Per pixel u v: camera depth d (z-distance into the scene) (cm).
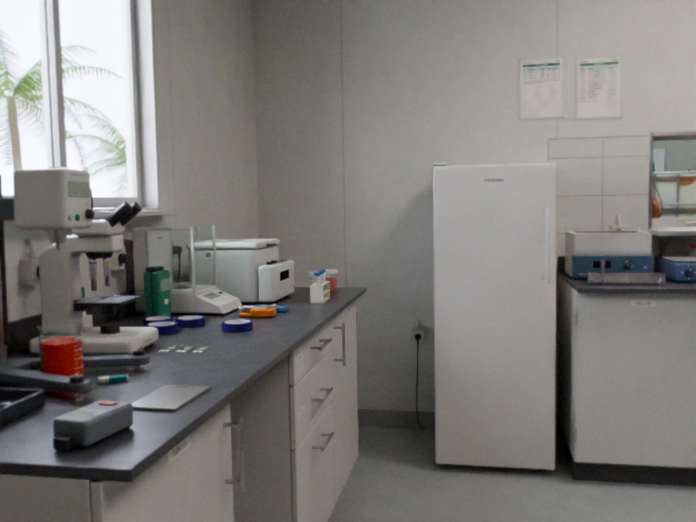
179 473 129.8
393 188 386.8
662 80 356.4
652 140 359.2
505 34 369.1
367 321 395.5
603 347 304.9
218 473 149.2
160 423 122.9
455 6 372.9
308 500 228.1
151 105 273.3
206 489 142.6
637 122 360.2
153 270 233.9
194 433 136.7
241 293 268.1
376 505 295.7
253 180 394.4
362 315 395.8
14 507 105.6
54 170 145.2
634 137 360.8
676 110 356.2
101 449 110.2
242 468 151.8
